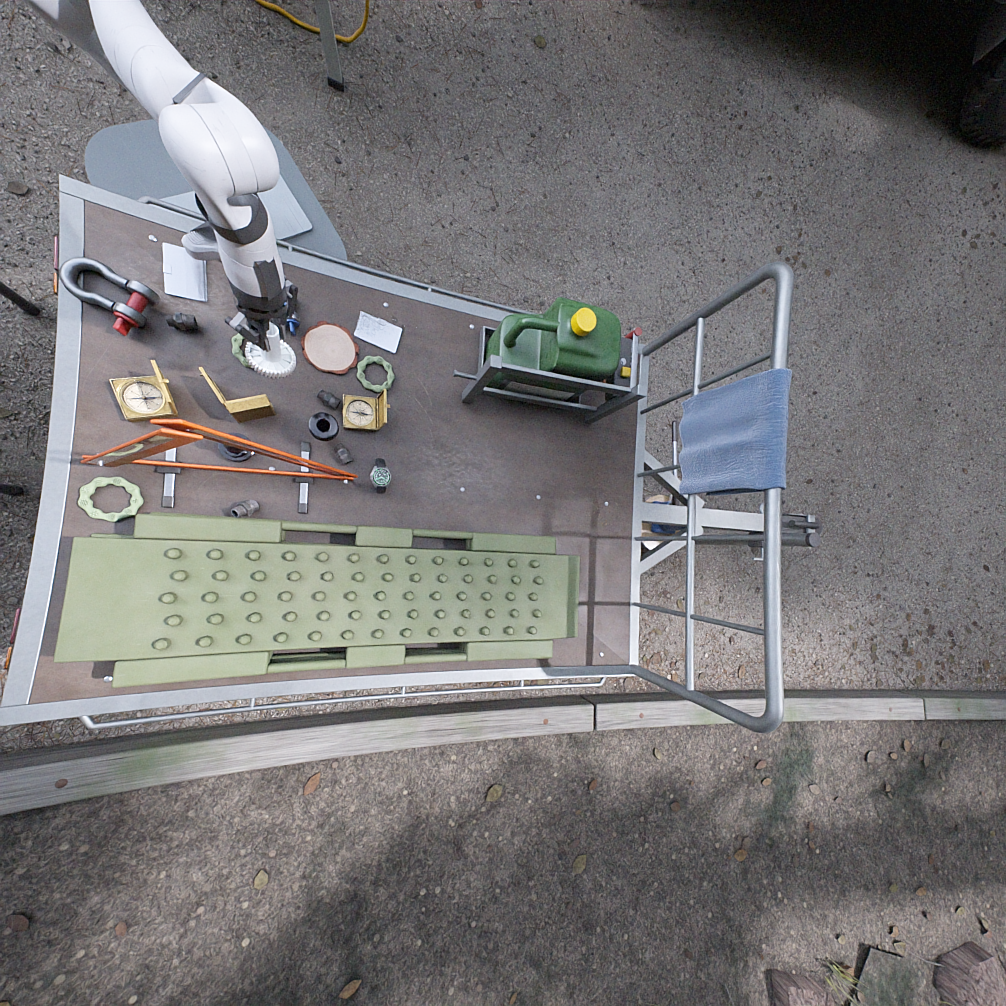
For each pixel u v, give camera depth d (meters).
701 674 2.108
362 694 1.611
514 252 1.892
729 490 1.026
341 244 1.369
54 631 0.868
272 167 0.566
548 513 1.207
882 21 2.612
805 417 2.405
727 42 2.292
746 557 2.239
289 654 0.966
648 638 2.028
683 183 2.195
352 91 1.707
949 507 2.708
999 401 2.867
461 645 1.078
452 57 1.839
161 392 0.922
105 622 0.828
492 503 1.154
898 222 2.650
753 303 2.315
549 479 1.213
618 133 2.083
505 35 1.917
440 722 1.584
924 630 2.594
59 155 1.430
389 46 1.760
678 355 2.154
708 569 2.160
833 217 2.502
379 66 1.744
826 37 2.492
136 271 0.934
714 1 2.269
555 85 1.985
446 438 1.121
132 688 0.898
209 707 1.461
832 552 2.422
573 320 0.926
